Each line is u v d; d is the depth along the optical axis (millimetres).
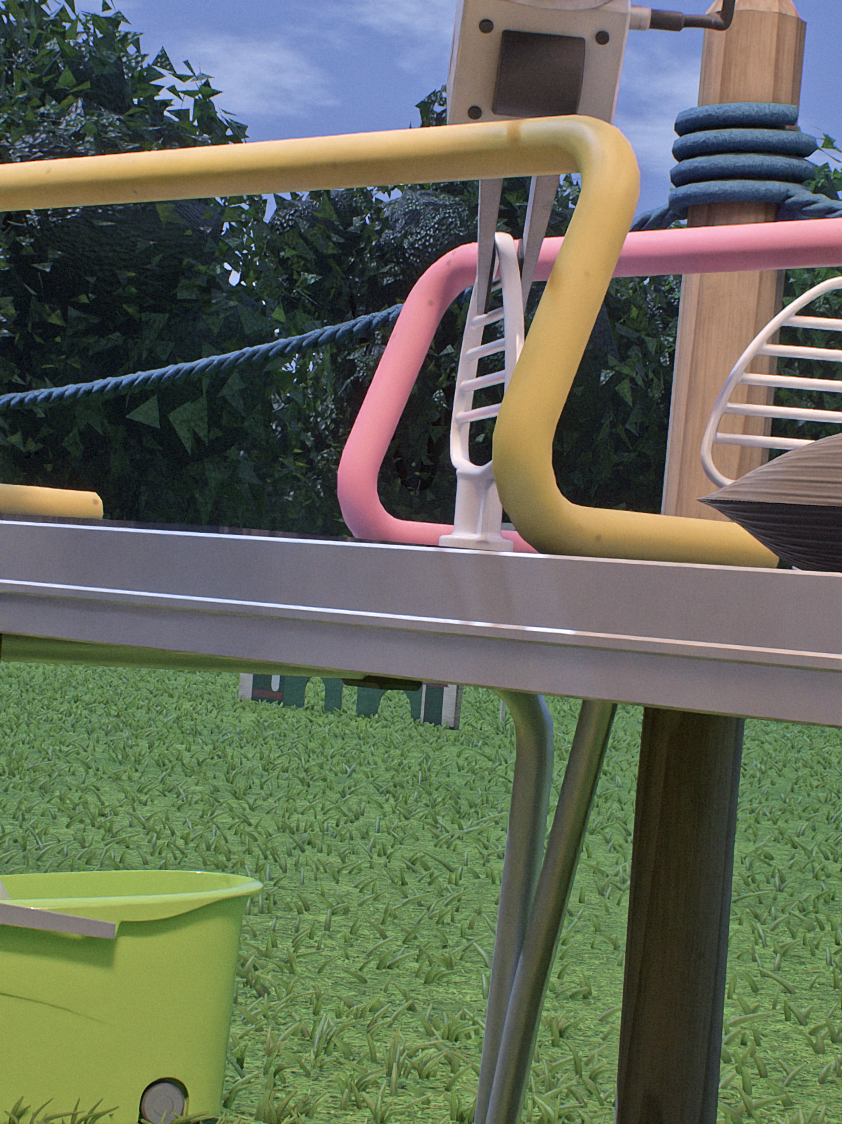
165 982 3276
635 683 878
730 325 1630
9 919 3192
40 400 2157
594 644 890
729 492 1045
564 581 903
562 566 904
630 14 1305
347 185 1249
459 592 938
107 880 3478
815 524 1027
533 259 1393
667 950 1630
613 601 887
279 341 1955
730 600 851
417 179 1215
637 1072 1634
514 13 1303
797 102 1648
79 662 1501
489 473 1391
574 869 1656
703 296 1636
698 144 1631
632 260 1494
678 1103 1626
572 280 1107
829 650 822
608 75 1320
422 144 1205
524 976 1663
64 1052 3244
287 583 1004
